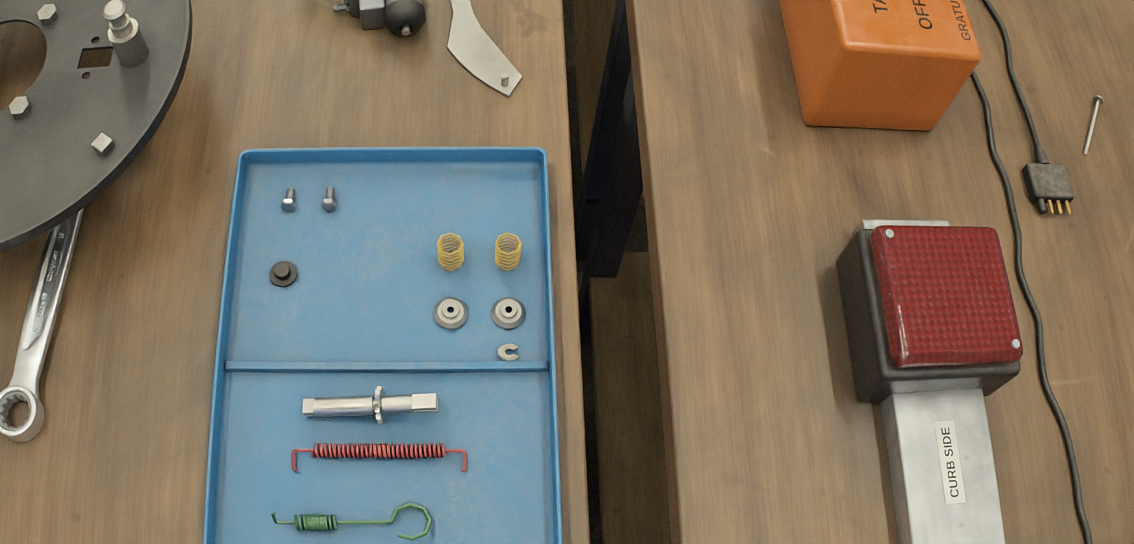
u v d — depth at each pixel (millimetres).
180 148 730
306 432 643
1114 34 868
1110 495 663
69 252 674
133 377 651
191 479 625
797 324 705
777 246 731
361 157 724
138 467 625
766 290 715
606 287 1414
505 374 671
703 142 765
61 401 638
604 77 1238
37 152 633
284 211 710
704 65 798
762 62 804
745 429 669
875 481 659
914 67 702
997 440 677
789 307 711
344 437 643
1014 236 753
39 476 614
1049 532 649
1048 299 731
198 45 773
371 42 784
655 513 1281
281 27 785
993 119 802
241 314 674
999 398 691
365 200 719
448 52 784
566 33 1874
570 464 650
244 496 621
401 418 652
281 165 725
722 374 685
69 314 666
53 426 630
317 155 718
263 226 704
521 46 792
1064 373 704
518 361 668
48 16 676
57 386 643
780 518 644
